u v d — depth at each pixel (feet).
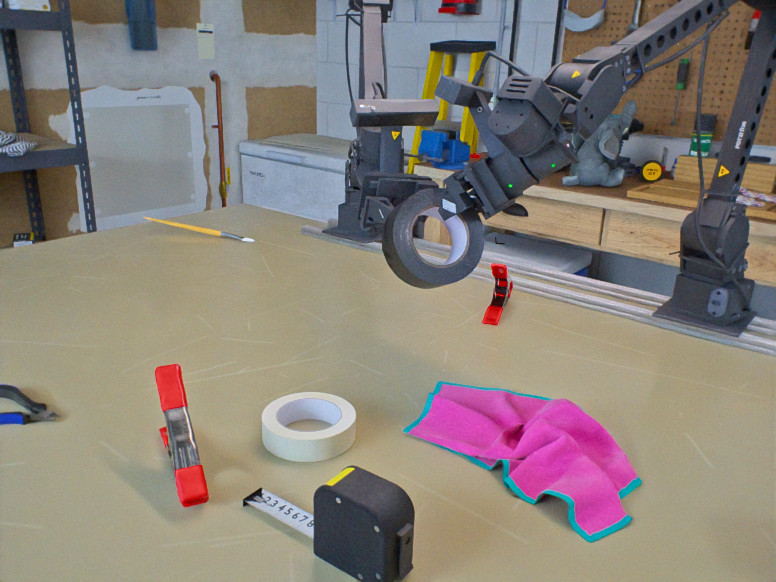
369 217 3.166
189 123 10.342
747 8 7.513
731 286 3.729
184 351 3.418
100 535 2.147
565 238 7.483
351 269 4.760
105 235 5.353
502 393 3.078
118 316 3.817
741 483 2.528
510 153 2.727
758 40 3.468
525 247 8.697
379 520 1.876
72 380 3.096
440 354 3.487
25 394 2.964
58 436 2.664
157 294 4.164
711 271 3.758
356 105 3.066
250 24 10.752
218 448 2.618
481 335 3.737
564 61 8.973
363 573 1.967
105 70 9.195
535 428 2.531
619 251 7.167
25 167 7.259
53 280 4.337
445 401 2.880
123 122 9.550
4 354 3.323
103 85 9.218
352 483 1.992
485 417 2.803
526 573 2.051
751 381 3.324
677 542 2.209
